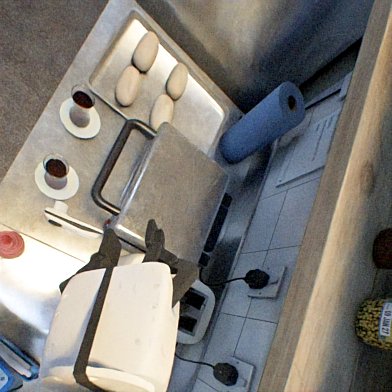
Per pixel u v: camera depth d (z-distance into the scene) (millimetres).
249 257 654
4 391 329
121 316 155
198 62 782
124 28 635
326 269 240
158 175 530
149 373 132
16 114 1297
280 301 509
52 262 563
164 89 694
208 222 593
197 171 577
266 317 522
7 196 522
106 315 159
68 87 577
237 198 821
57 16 1387
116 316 156
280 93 587
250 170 827
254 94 809
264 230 649
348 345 259
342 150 274
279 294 518
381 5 322
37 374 512
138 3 695
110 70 622
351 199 261
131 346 139
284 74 723
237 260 693
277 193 669
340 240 251
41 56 1351
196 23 687
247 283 564
